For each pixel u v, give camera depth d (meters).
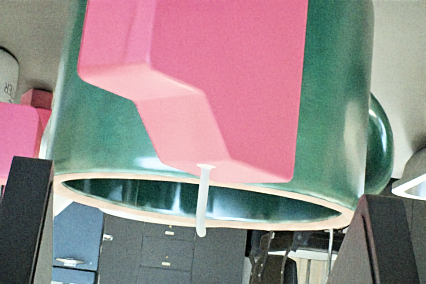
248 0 0.124
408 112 0.388
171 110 0.120
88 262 2.818
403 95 0.362
